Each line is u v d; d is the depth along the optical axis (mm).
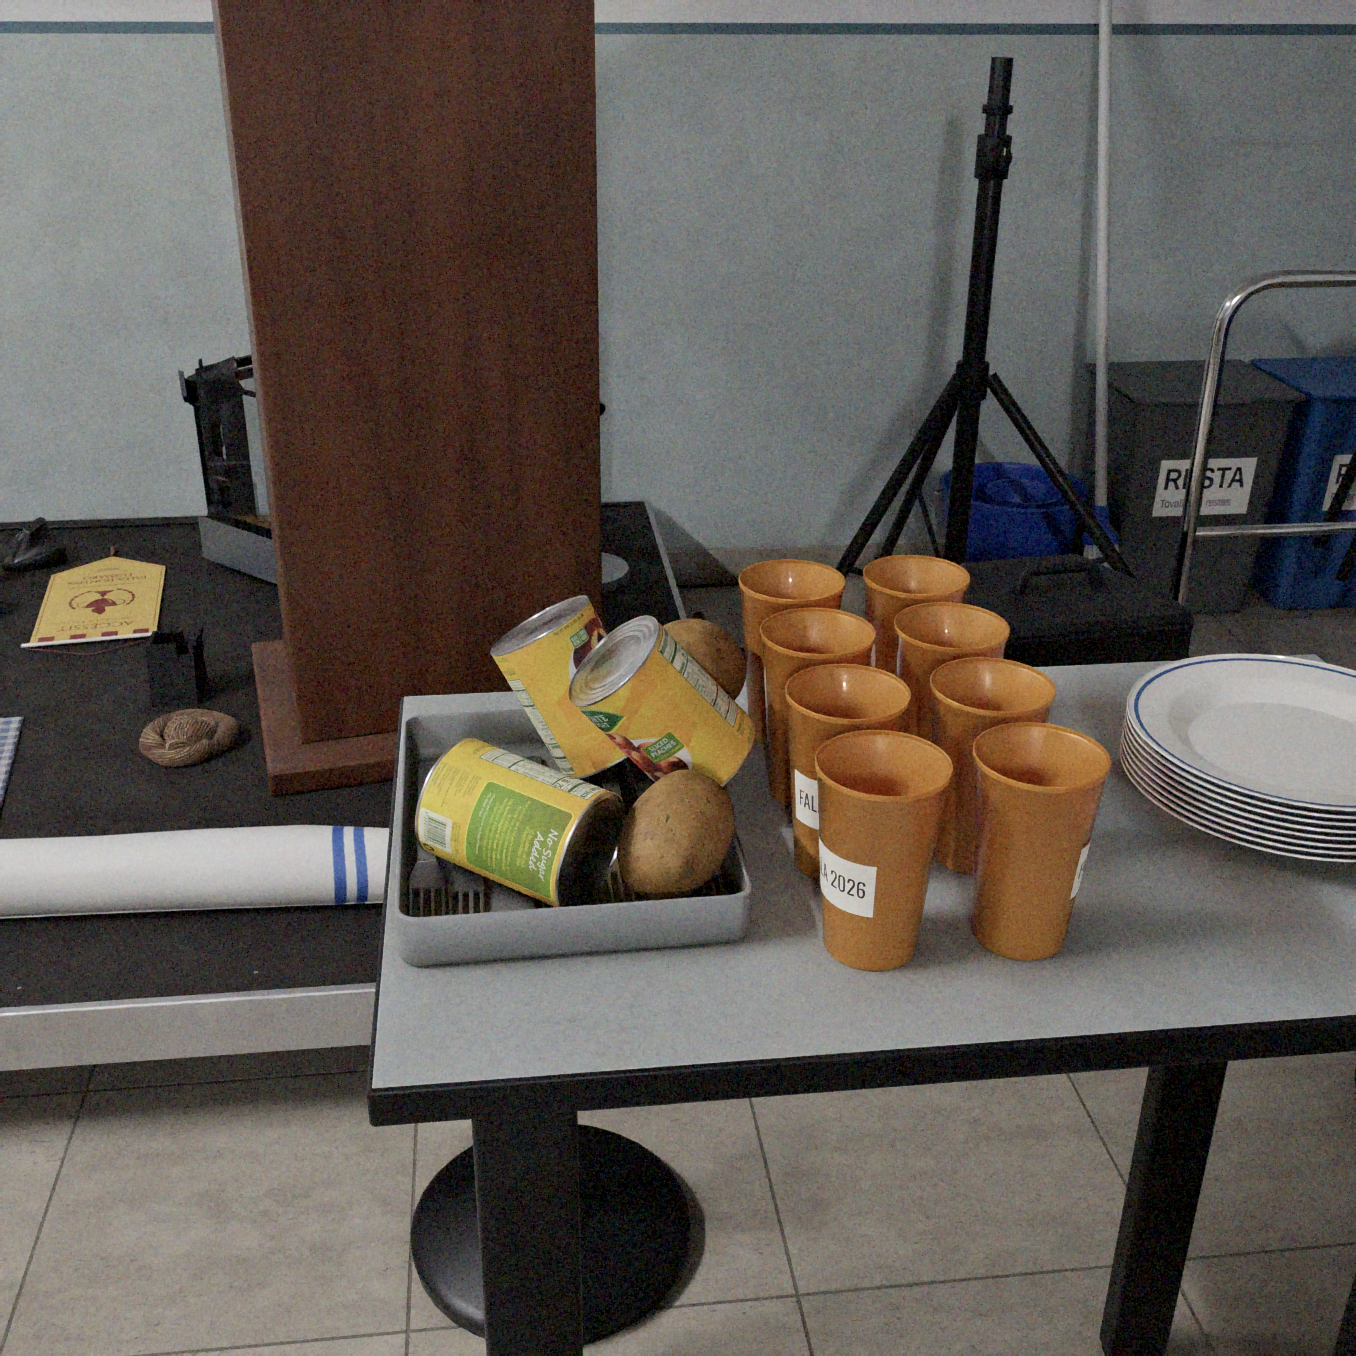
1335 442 3016
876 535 3313
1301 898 936
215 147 2811
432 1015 829
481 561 2101
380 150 1837
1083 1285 1593
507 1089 784
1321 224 3129
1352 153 3072
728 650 1044
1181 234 3102
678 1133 1790
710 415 3149
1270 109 3014
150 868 1800
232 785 2113
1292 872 962
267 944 1783
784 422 3175
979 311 2516
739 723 984
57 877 1790
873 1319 1552
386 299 1913
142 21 2707
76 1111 1815
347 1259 1616
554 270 1960
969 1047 811
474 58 1824
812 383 3146
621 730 958
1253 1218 1678
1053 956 881
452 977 859
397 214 1874
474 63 1826
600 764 1018
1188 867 966
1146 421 2945
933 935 899
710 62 2850
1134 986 857
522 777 897
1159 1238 1426
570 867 883
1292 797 937
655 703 947
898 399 3183
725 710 978
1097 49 2924
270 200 1824
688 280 3023
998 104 2377
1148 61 2945
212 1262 1611
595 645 1010
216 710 2315
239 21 1734
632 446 3158
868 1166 1744
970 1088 1863
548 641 994
